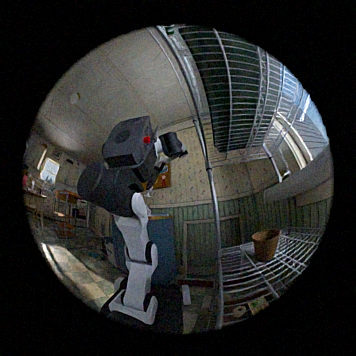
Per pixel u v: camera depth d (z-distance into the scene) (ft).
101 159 7.887
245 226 2.108
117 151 0.937
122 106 3.476
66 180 4.452
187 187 3.422
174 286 0.961
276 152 1.009
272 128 0.855
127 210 0.894
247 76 0.201
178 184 3.608
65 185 4.594
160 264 1.642
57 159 3.328
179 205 3.206
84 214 5.491
